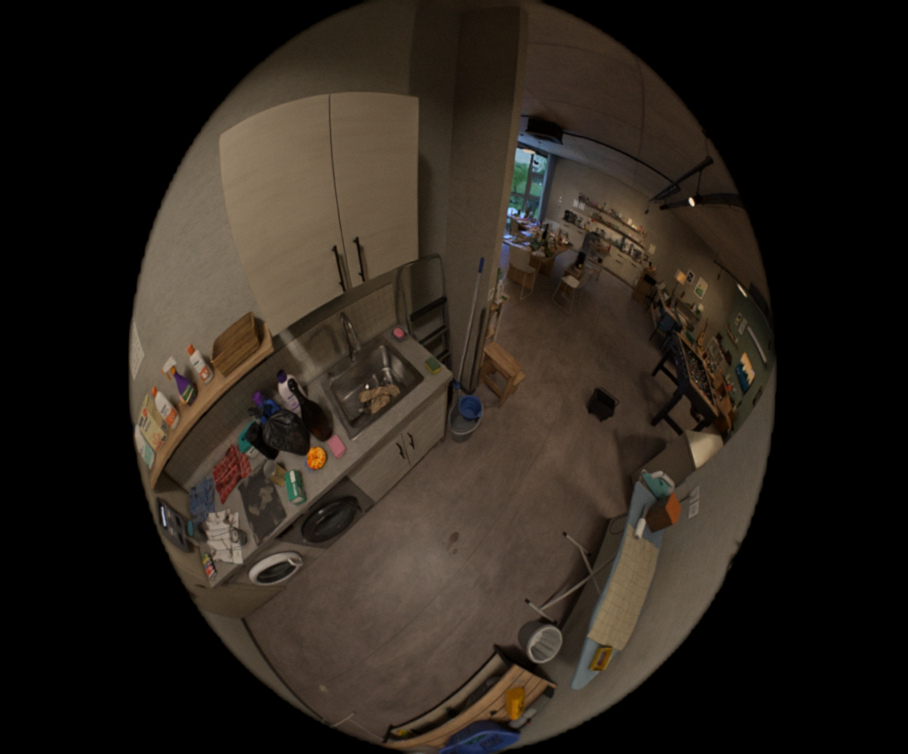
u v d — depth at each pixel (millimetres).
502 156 859
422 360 1310
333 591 1034
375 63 392
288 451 779
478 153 934
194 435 506
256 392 748
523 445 1972
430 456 1858
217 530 455
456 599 1138
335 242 621
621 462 1827
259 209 349
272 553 704
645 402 2380
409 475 1733
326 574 1105
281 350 887
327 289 692
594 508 1550
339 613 932
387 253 825
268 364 848
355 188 561
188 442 466
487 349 2023
